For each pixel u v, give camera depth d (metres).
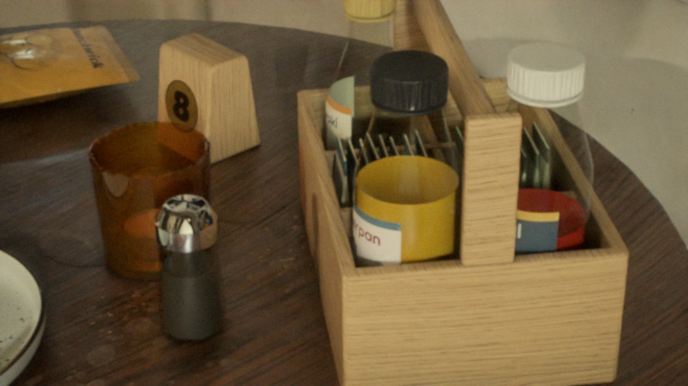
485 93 0.762
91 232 0.955
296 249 0.935
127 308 0.877
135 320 0.866
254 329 0.857
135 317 0.869
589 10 1.449
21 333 0.842
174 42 1.038
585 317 0.784
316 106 0.943
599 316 0.785
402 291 0.760
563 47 0.760
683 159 1.410
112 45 1.172
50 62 1.111
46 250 0.936
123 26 1.255
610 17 1.429
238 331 0.855
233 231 0.955
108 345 0.844
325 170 0.849
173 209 0.809
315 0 1.835
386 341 0.774
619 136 1.471
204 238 0.810
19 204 0.988
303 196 0.954
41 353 0.838
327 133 0.912
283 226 0.960
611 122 1.474
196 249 0.810
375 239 0.766
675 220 1.445
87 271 0.914
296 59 1.192
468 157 0.725
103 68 1.120
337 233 0.787
